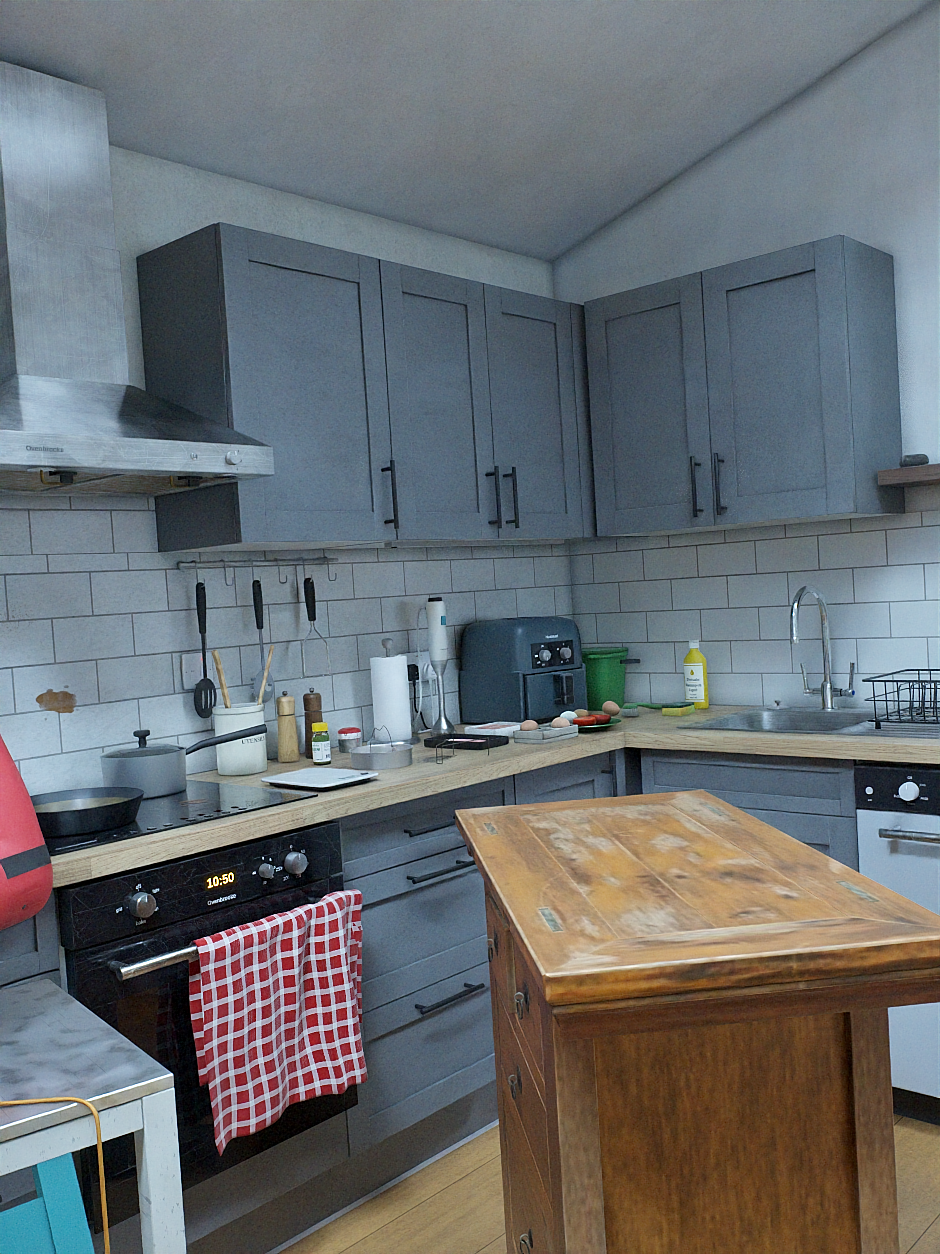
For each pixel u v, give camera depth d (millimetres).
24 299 2288
